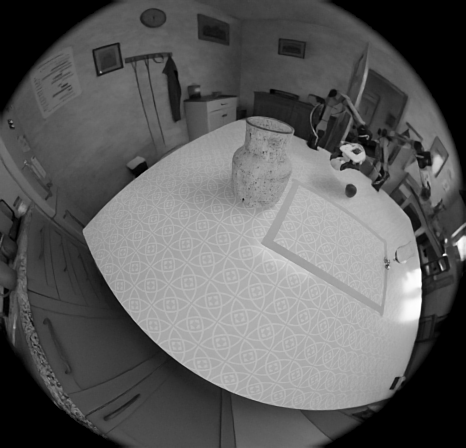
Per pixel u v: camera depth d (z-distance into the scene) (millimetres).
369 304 217
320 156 645
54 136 420
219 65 1261
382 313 181
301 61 926
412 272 204
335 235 361
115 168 1212
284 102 1485
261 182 328
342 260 313
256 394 139
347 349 161
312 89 1247
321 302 257
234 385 160
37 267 179
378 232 356
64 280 311
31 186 231
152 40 431
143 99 968
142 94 915
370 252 313
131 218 404
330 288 274
